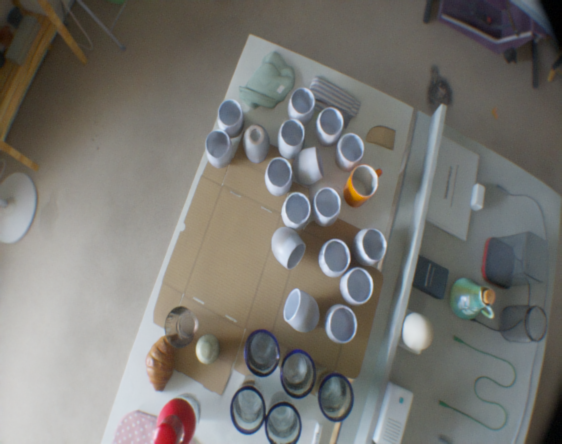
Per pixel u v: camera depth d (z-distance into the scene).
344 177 0.917
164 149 1.752
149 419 0.801
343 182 0.914
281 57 0.995
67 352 1.552
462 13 1.846
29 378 1.527
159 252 1.641
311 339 0.830
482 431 0.769
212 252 0.882
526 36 1.568
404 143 0.933
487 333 0.819
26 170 1.758
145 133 1.775
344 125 0.940
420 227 0.812
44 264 1.645
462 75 1.802
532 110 1.752
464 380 0.798
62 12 1.933
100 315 1.586
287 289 0.857
